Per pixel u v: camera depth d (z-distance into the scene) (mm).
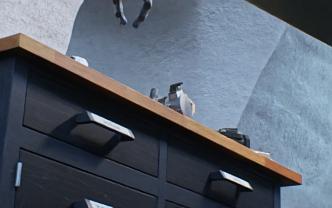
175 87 1956
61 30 2926
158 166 1813
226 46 4002
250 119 3925
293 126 4239
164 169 1827
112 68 4378
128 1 4308
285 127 4194
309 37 4081
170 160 1855
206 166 1979
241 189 2074
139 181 1742
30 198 1464
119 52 4359
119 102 1730
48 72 1567
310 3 1673
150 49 4234
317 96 4343
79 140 1606
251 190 2058
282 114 4141
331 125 4519
